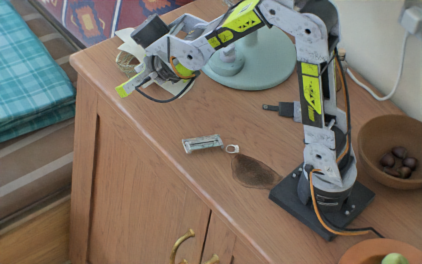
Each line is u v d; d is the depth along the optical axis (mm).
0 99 2475
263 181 1978
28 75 2539
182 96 2101
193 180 1959
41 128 2536
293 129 2078
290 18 1687
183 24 1893
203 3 2299
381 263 1878
